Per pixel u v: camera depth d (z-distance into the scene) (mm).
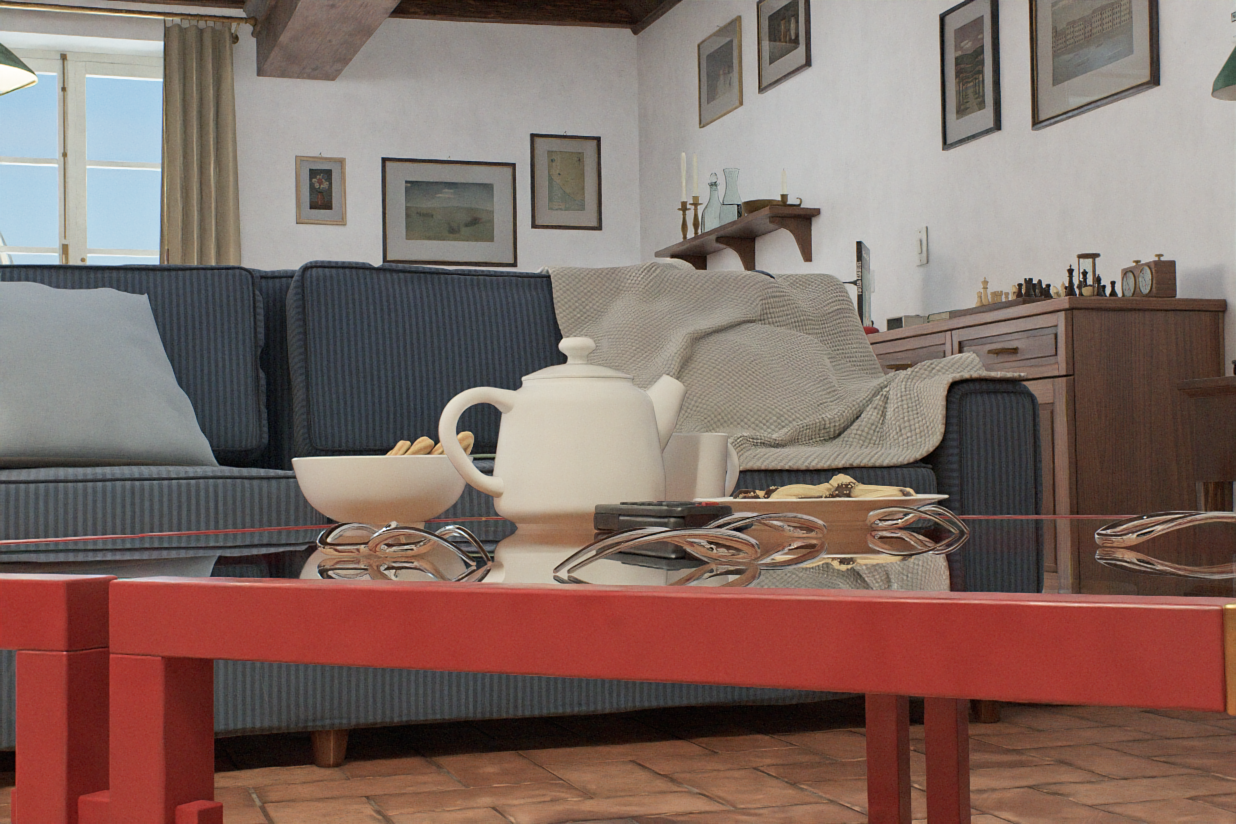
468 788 2284
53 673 710
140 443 2565
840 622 535
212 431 2934
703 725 2830
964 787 1478
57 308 2650
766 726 2801
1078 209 4593
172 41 7218
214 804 687
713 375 2975
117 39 7403
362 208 7685
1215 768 2356
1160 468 3951
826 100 6103
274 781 2368
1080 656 497
